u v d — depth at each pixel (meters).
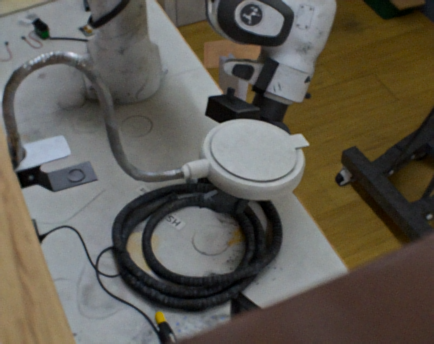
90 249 1.156
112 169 1.285
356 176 2.280
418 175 2.430
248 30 0.945
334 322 0.105
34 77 1.476
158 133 1.352
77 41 1.567
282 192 0.785
